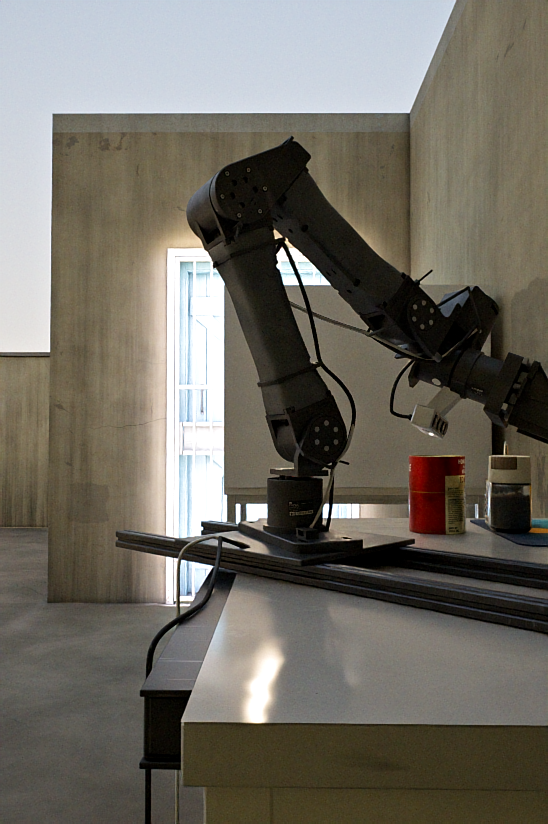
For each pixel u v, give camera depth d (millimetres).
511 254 2453
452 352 823
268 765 338
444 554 701
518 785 335
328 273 803
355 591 607
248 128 4322
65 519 4251
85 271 4299
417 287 814
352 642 470
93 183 4316
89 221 4309
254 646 461
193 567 4215
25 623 3776
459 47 3147
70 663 3113
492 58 2668
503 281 2539
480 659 434
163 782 2044
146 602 4232
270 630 499
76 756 2210
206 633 502
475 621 523
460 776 335
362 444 2509
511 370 782
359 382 2516
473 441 2510
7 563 5550
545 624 489
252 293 723
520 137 2363
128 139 4324
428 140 3785
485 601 521
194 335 4260
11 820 1842
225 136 4321
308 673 409
